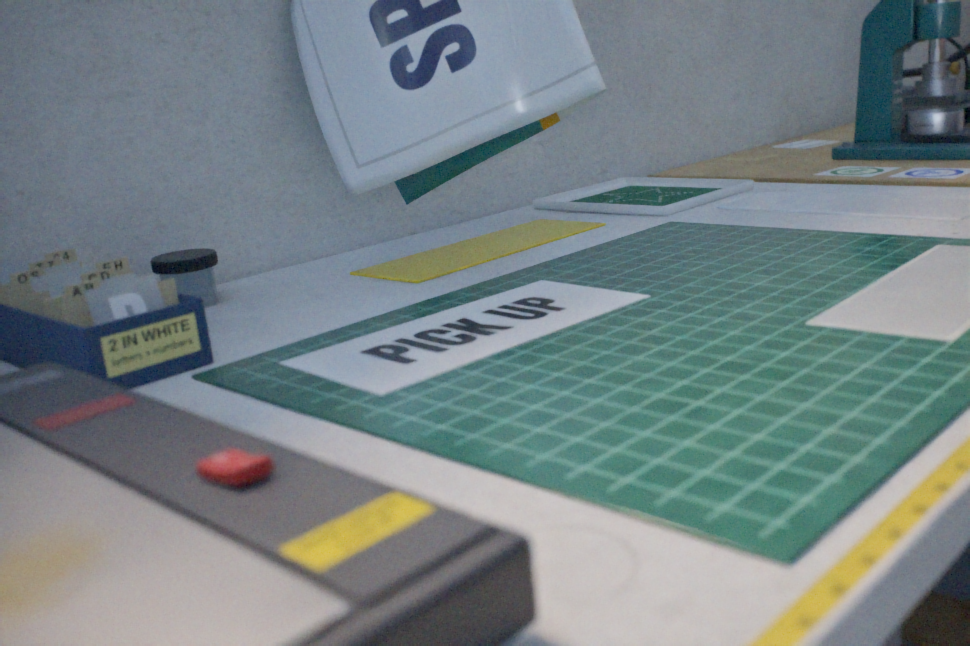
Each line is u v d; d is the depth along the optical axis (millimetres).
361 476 385
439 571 308
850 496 415
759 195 1197
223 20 957
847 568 365
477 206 1247
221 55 960
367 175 987
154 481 392
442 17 948
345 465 504
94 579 317
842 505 408
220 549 329
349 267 1006
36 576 321
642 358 621
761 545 382
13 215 837
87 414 480
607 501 431
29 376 557
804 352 604
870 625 357
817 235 938
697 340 648
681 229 1029
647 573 375
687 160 1586
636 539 401
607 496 435
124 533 347
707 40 1583
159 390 656
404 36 947
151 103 914
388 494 361
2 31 812
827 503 411
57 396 515
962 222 950
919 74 1746
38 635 287
